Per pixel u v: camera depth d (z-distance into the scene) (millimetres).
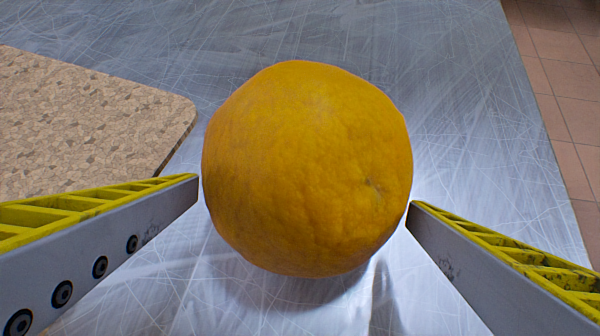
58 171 139
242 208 77
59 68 177
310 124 73
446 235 75
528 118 172
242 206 77
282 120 73
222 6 223
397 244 130
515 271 51
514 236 134
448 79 188
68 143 148
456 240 70
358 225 79
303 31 209
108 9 217
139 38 200
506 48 207
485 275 58
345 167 75
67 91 167
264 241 79
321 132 73
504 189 146
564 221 138
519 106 177
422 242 88
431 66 194
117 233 58
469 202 142
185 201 91
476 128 167
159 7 220
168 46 196
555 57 1676
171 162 149
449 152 157
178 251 125
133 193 68
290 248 78
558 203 143
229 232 84
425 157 155
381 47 202
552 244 132
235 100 83
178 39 200
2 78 171
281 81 79
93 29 204
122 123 156
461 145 160
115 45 195
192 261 123
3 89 166
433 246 81
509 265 53
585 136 1370
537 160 156
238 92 87
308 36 206
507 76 191
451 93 181
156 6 220
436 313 116
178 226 131
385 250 128
